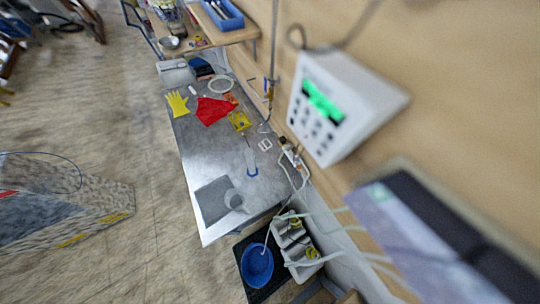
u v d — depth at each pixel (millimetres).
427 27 226
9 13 3002
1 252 1123
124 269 1340
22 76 2541
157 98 2408
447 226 264
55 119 2145
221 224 721
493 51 195
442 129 252
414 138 287
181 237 1442
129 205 1521
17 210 1086
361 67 308
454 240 253
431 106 251
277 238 1112
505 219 246
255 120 1064
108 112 2232
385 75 286
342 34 326
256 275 1218
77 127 2085
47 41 3047
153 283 1292
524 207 228
